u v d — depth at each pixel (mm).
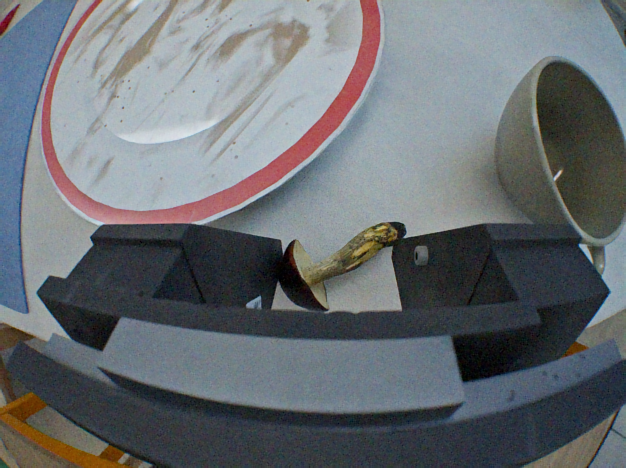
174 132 148
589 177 114
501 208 147
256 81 147
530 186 96
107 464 204
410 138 149
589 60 143
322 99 135
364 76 131
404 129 149
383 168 149
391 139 149
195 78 148
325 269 127
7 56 160
